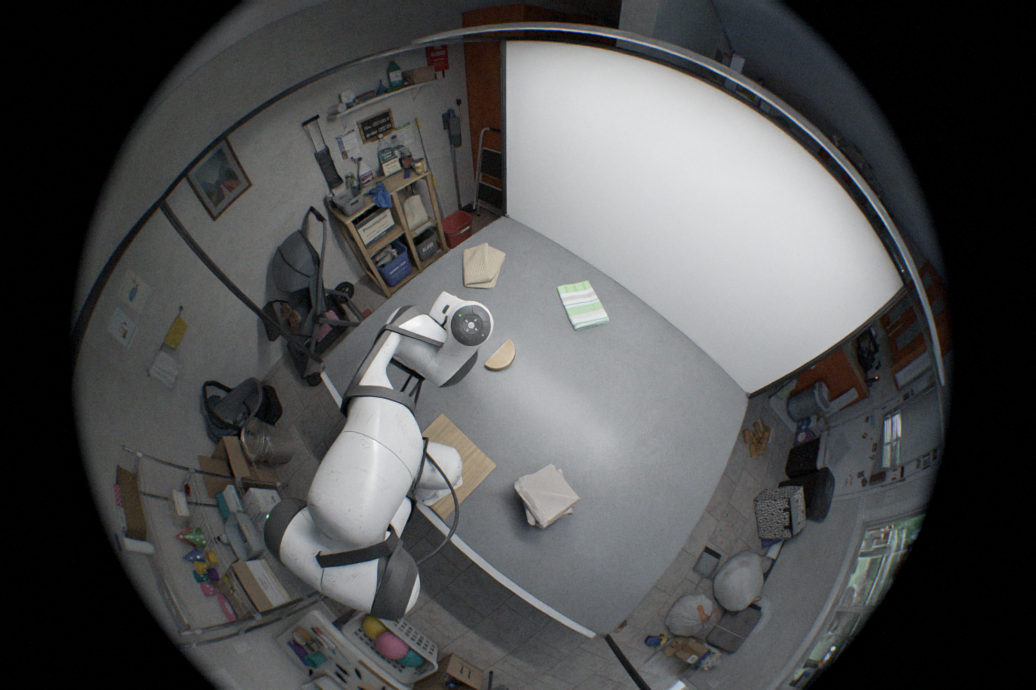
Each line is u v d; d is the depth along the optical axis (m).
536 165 0.993
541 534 0.760
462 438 0.889
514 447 0.888
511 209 1.332
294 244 1.110
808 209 0.327
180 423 0.817
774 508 1.112
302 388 1.765
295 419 1.653
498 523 0.777
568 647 1.013
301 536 0.186
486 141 1.878
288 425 1.627
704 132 0.442
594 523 0.772
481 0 0.694
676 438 0.889
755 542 1.196
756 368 0.840
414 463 0.289
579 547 0.736
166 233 0.412
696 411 0.932
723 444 0.865
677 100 0.417
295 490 1.415
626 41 0.368
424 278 1.196
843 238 0.259
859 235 0.195
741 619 0.744
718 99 0.323
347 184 1.438
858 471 0.601
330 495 0.191
